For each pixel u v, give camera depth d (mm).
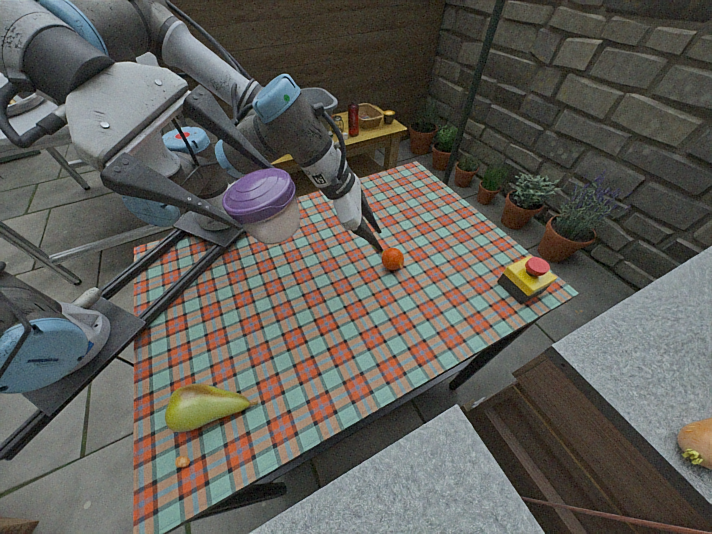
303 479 1017
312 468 1042
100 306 539
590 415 422
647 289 502
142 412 443
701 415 374
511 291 566
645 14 1145
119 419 1151
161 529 356
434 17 1944
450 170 1857
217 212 262
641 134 1278
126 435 1118
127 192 231
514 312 548
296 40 1681
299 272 619
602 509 494
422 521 311
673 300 487
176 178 475
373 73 2032
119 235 1535
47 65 203
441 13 1946
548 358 457
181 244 679
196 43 394
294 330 530
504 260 632
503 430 714
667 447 351
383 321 539
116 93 229
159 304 547
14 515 965
